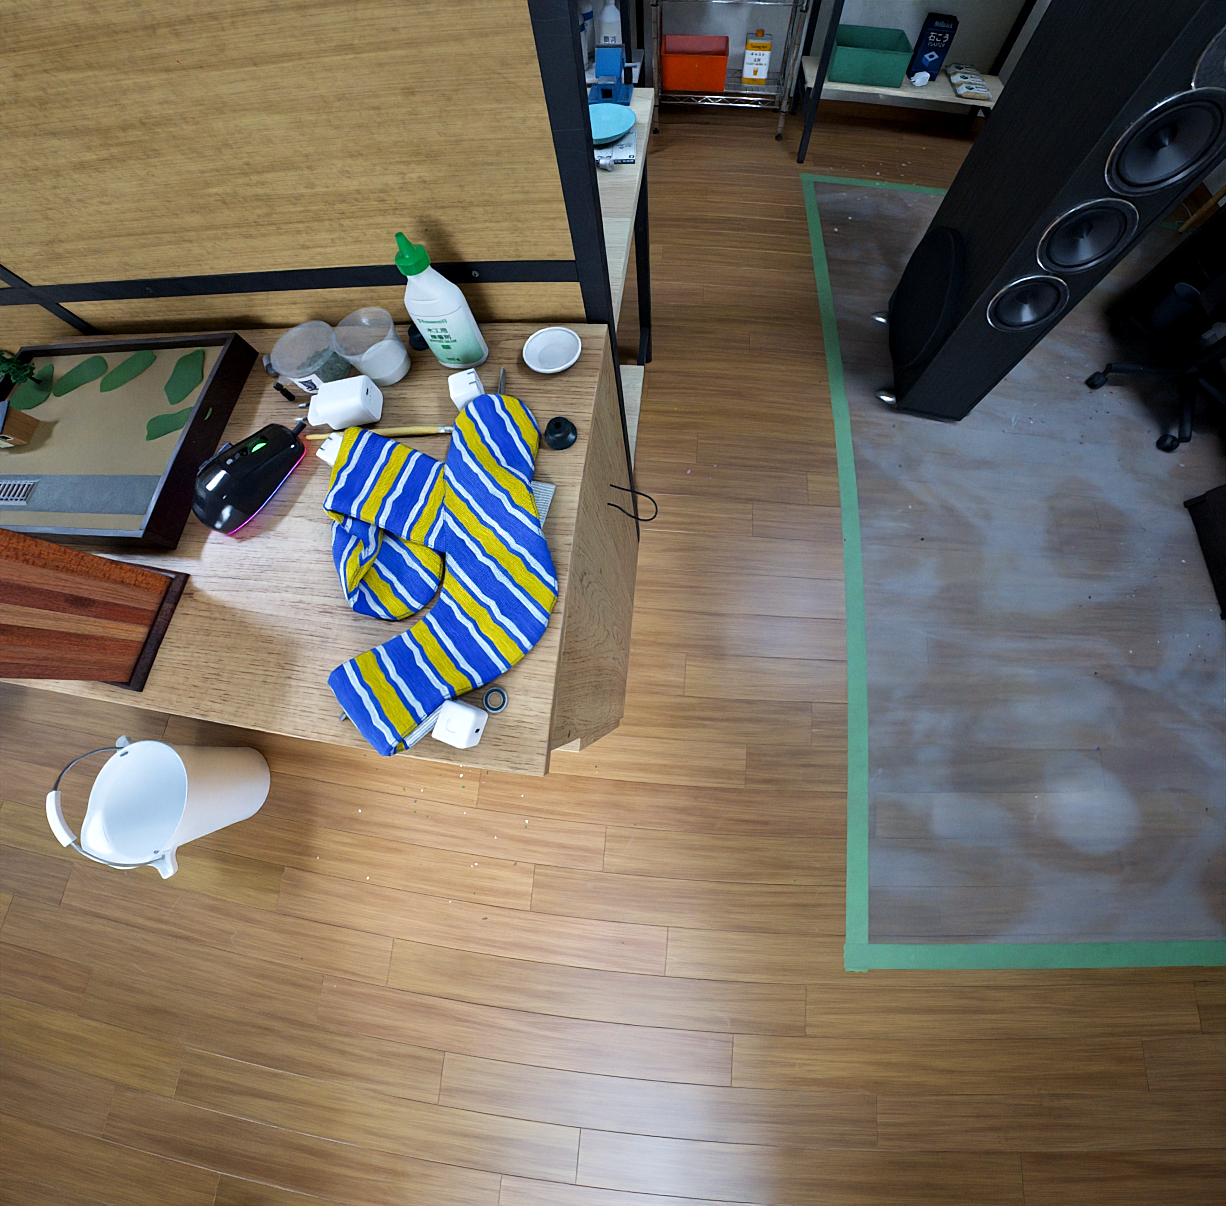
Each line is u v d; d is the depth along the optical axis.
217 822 0.844
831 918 0.887
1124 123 0.564
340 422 0.426
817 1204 0.708
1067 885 0.888
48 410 0.437
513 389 0.453
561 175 0.336
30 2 0.223
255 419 0.451
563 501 0.410
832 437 1.290
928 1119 0.750
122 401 0.437
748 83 1.714
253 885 0.908
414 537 0.385
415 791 0.986
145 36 0.242
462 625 0.365
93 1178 0.708
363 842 0.945
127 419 0.428
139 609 0.351
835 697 1.050
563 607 0.378
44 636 0.285
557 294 0.457
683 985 0.849
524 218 0.374
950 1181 0.713
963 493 1.226
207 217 0.368
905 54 1.483
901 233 1.608
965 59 1.652
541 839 0.953
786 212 1.645
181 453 0.401
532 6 0.235
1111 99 0.568
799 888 0.910
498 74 0.270
